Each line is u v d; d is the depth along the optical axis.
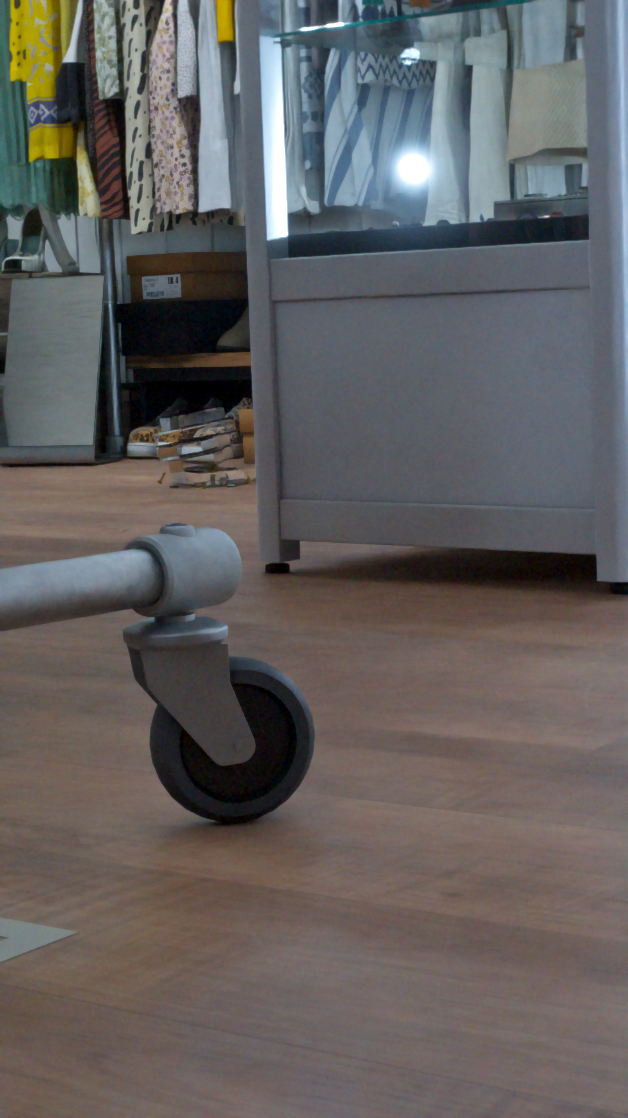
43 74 4.419
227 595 1.262
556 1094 0.815
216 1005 0.936
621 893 1.089
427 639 1.955
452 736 1.506
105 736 1.554
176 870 1.168
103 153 4.389
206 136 4.227
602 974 0.959
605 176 2.154
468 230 2.320
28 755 1.496
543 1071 0.840
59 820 1.296
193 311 4.635
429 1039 0.882
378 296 2.360
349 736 1.520
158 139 4.308
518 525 2.272
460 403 2.307
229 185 4.229
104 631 2.082
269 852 1.200
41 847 1.231
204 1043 0.888
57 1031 0.910
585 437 2.213
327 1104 0.814
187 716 1.242
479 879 1.126
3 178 4.718
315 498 2.450
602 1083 0.825
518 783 1.350
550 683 1.703
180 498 3.598
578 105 3.358
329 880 1.136
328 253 2.445
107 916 1.083
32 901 1.116
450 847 1.196
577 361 2.209
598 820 1.245
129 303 4.708
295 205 4.127
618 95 2.140
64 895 1.126
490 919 1.052
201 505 3.448
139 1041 0.893
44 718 1.634
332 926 1.050
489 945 1.009
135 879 1.153
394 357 2.356
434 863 1.162
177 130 4.271
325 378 2.421
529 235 2.271
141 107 4.319
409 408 2.351
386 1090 0.826
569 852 1.175
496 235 2.298
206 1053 0.875
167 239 5.038
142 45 4.308
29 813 1.318
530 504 2.265
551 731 1.511
